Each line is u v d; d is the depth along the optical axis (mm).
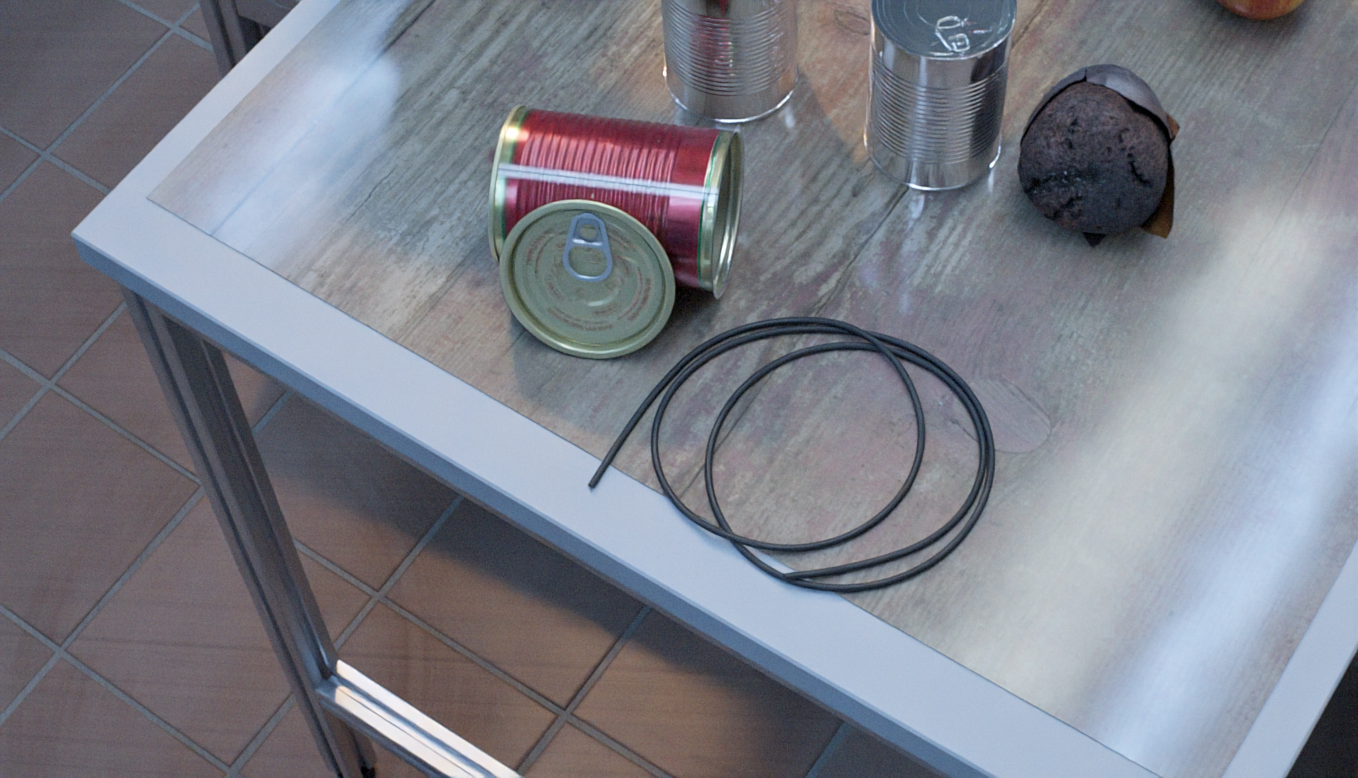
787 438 1119
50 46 2337
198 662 1926
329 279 1185
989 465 1101
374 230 1202
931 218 1191
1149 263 1170
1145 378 1130
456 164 1225
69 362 2110
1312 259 1167
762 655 1067
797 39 1265
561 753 1867
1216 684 1034
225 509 1466
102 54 2327
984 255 1176
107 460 2044
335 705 1665
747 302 1166
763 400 1132
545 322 1148
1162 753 1016
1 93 2303
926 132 1160
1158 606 1058
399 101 1252
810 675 1051
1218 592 1061
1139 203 1142
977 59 1114
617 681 1901
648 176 1108
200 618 1950
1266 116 1222
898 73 1132
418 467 1183
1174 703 1029
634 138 1120
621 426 1127
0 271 2173
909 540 1084
